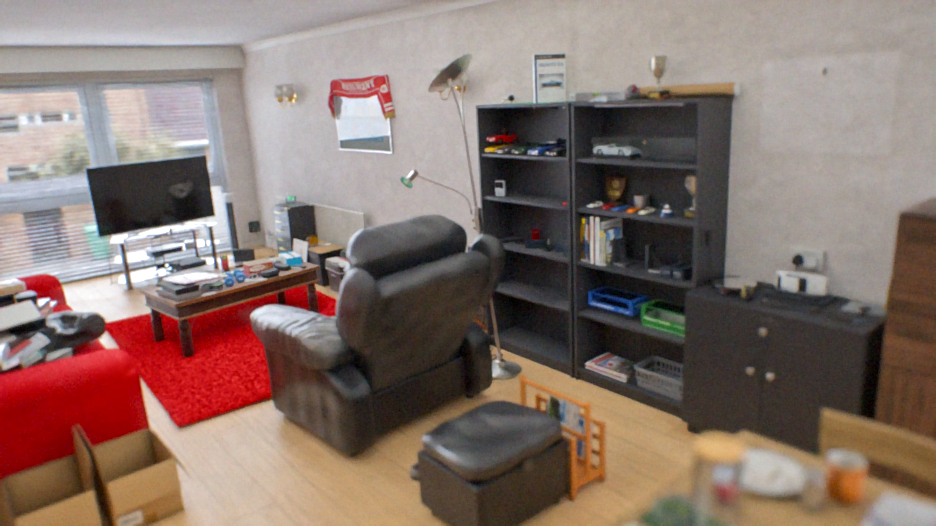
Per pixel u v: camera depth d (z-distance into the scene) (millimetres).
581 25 3816
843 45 2788
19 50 6222
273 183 7669
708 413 3207
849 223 2912
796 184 3055
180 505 2943
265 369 4412
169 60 7072
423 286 3115
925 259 2367
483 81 4554
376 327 3038
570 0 3841
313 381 3298
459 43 4666
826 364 2715
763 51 3049
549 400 3132
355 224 6177
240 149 7945
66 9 4159
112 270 7307
